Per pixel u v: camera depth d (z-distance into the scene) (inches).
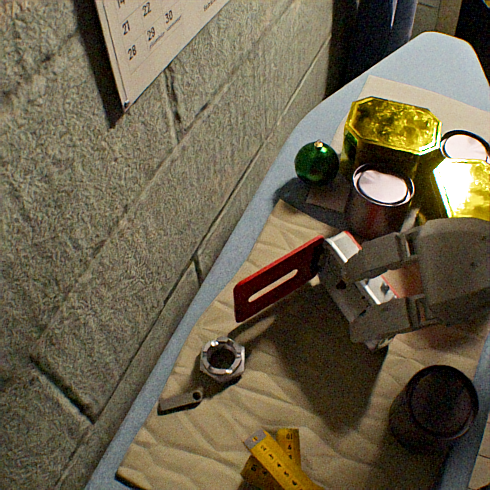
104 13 14.87
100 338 21.73
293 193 27.27
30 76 13.43
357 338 18.39
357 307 21.94
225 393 21.11
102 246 19.84
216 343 21.90
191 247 28.19
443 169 23.26
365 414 20.21
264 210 26.71
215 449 19.75
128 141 19.21
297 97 37.80
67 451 21.98
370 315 17.77
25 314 16.62
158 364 22.15
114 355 23.45
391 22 39.89
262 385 21.24
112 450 19.91
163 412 20.69
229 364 21.86
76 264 18.57
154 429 20.28
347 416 20.22
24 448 18.54
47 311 17.69
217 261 25.13
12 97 13.09
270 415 20.46
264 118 32.41
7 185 14.03
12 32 12.15
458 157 25.15
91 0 14.48
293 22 31.68
